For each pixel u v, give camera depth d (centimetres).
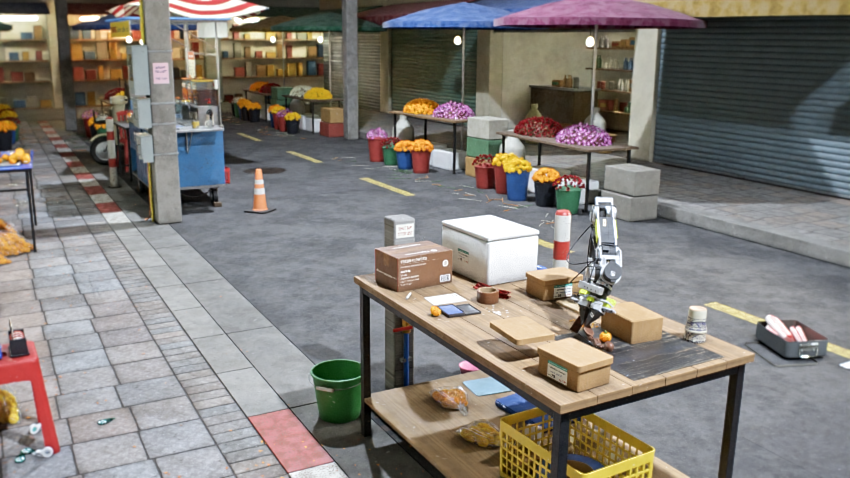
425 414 356.8
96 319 531.7
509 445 306.4
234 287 604.6
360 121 1710.7
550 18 852.7
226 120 1846.9
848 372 453.4
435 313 308.6
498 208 896.0
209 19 841.7
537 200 908.5
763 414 401.7
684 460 357.1
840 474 344.3
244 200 929.1
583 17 827.6
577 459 301.4
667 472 309.0
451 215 858.1
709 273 649.7
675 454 362.3
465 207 899.9
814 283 624.1
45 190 984.6
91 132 1448.5
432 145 1128.6
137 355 471.6
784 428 386.6
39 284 605.8
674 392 427.3
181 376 443.3
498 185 978.0
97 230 779.4
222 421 391.3
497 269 349.1
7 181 1045.1
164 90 778.7
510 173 929.4
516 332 268.3
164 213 803.9
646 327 283.5
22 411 398.0
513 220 836.7
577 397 240.3
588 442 332.5
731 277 639.0
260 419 393.2
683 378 259.1
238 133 1591.2
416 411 359.7
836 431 383.2
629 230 796.7
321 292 593.1
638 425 390.1
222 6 1048.9
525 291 342.3
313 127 1583.7
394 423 348.1
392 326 412.3
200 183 880.1
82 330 511.3
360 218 840.0
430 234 773.3
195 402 411.5
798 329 478.2
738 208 844.0
